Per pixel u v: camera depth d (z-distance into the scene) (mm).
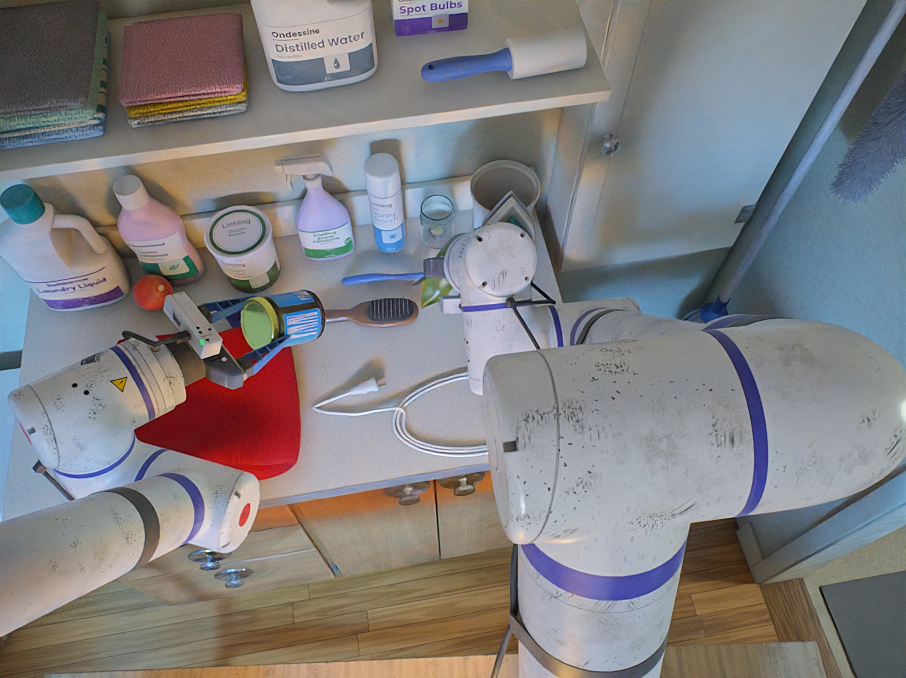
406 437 1310
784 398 415
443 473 1291
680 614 2016
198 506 833
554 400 415
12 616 551
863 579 2050
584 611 488
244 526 910
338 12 897
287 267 1499
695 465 412
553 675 551
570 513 418
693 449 411
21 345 1749
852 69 1347
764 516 1962
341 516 1495
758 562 2020
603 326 854
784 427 413
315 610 2032
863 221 1383
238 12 1076
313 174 1310
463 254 983
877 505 1455
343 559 1798
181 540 810
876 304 1383
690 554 2094
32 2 1033
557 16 1063
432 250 1516
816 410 414
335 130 966
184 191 1402
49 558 590
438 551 1895
